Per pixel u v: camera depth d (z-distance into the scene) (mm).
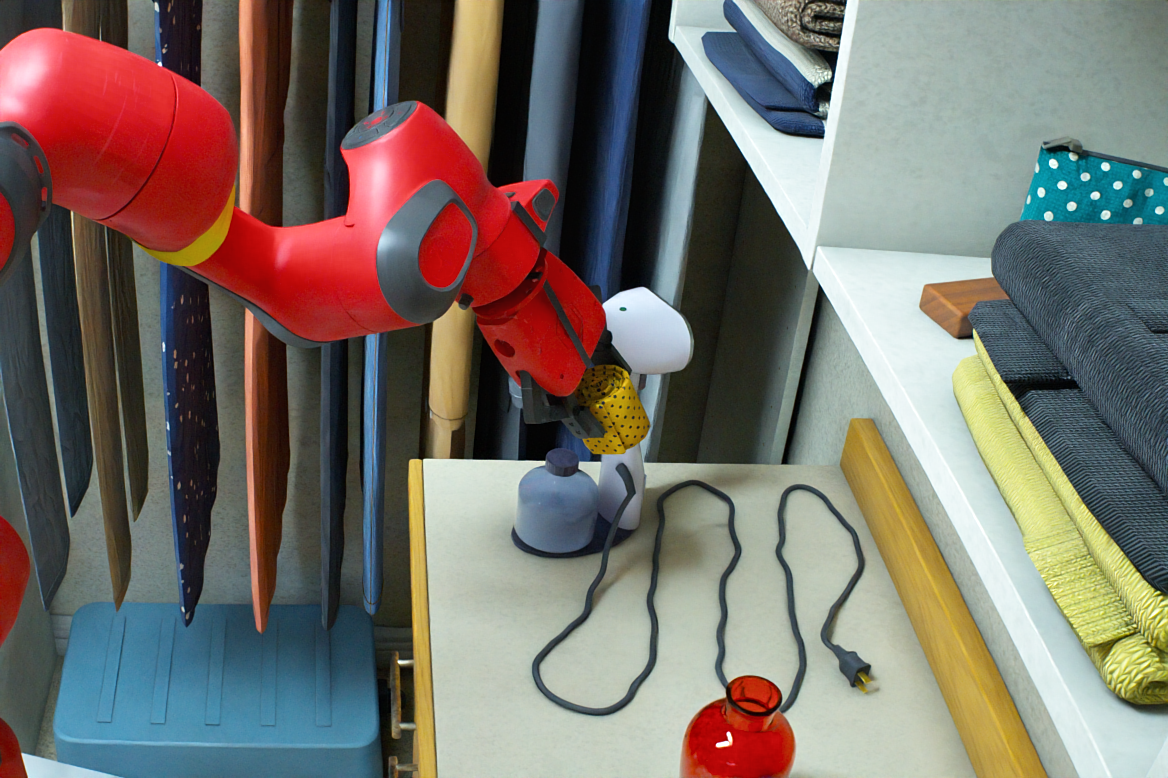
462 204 1021
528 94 1533
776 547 1466
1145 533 495
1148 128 829
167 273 1568
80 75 748
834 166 827
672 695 1263
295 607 2307
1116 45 794
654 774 1173
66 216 1822
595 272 1566
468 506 1490
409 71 1924
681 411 2297
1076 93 811
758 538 1486
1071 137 828
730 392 2121
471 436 2282
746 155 1025
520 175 1586
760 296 1962
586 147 1579
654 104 1606
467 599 1356
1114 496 518
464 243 1018
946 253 868
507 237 1080
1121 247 629
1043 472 590
